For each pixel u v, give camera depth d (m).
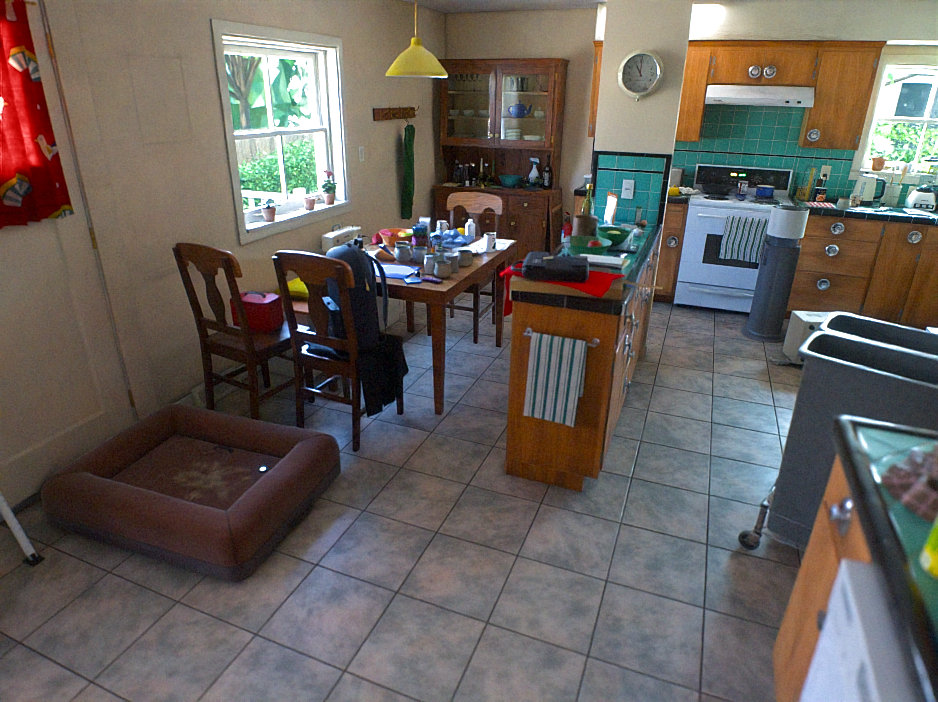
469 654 1.863
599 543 2.339
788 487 2.130
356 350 2.753
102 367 2.725
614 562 2.243
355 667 1.814
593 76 4.846
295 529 2.392
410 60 3.019
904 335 2.172
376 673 1.796
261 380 3.627
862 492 1.176
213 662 1.818
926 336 2.124
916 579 0.961
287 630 1.936
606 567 2.219
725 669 1.815
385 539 2.347
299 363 2.945
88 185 2.499
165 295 2.997
